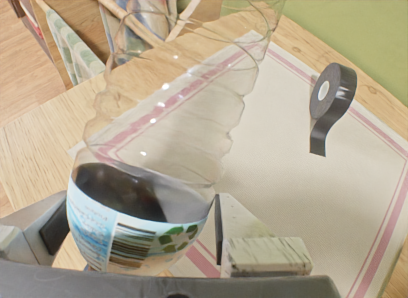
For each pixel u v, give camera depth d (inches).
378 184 11.93
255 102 13.70
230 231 2.98
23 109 49.18
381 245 10.26
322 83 12.92
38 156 10.56
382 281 9.40
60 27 27.12
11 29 62.23
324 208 10.92
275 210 10.61
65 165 10.52
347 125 13.72
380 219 10.93
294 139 12.71
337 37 17.42
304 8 18.05
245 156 11.83
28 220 3.09
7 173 9.95
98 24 41.65
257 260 2.35
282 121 13.23
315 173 11.81
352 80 10.93
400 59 14.64
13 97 50.44
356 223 10.70
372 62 16.39
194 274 8.95
